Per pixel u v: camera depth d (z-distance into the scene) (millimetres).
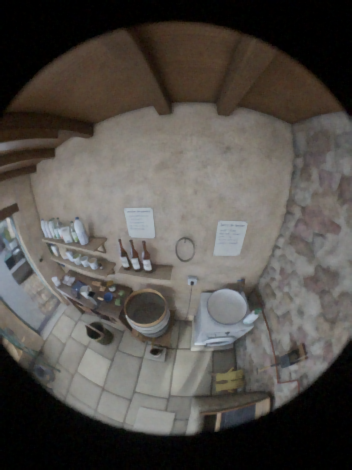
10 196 555
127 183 818
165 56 125
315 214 411
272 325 623
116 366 803
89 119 497
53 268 1415
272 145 537
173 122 584
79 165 782
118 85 264
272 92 201
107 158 737
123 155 724
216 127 565
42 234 1247
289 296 558
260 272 1020
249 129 525
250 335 876
